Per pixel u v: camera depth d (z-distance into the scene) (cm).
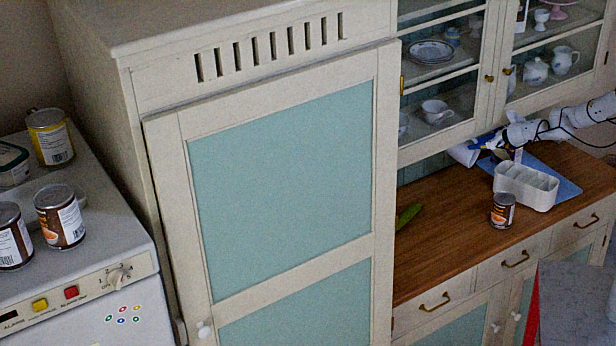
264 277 162.1
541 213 243.2
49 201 127.0
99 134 157.6
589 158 270.1
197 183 138.6
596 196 250.1
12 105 169.4
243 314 163.0
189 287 149.5
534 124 216.6
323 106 147.2
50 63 169.7
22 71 166.9
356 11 142.0
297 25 135.7
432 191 256.6
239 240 152.2
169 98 127.7
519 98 232.9
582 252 271.0
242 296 159.9
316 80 141.9
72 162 156.7
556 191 242.6
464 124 222.5
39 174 153.5
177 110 128.0
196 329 156.7
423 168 262.2
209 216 144.3
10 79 166.2
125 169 144.1
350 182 162.9
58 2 143.5
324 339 186.4
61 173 149.6
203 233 145.6
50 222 127.1
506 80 223.7
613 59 304.0
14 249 124.9
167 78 125.6
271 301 166.2
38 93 171.5
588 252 273.8
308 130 148.1
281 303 169.8
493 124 230.9
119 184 156.4
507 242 231.4
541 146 278.6
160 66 123.7
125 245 132.0
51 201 127.0
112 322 135.7
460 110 236.7
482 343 259.8
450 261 224.7
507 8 207.8
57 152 152.6
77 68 154.1
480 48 212.1
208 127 132.8
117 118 133.8
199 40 121.6
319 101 146.0
